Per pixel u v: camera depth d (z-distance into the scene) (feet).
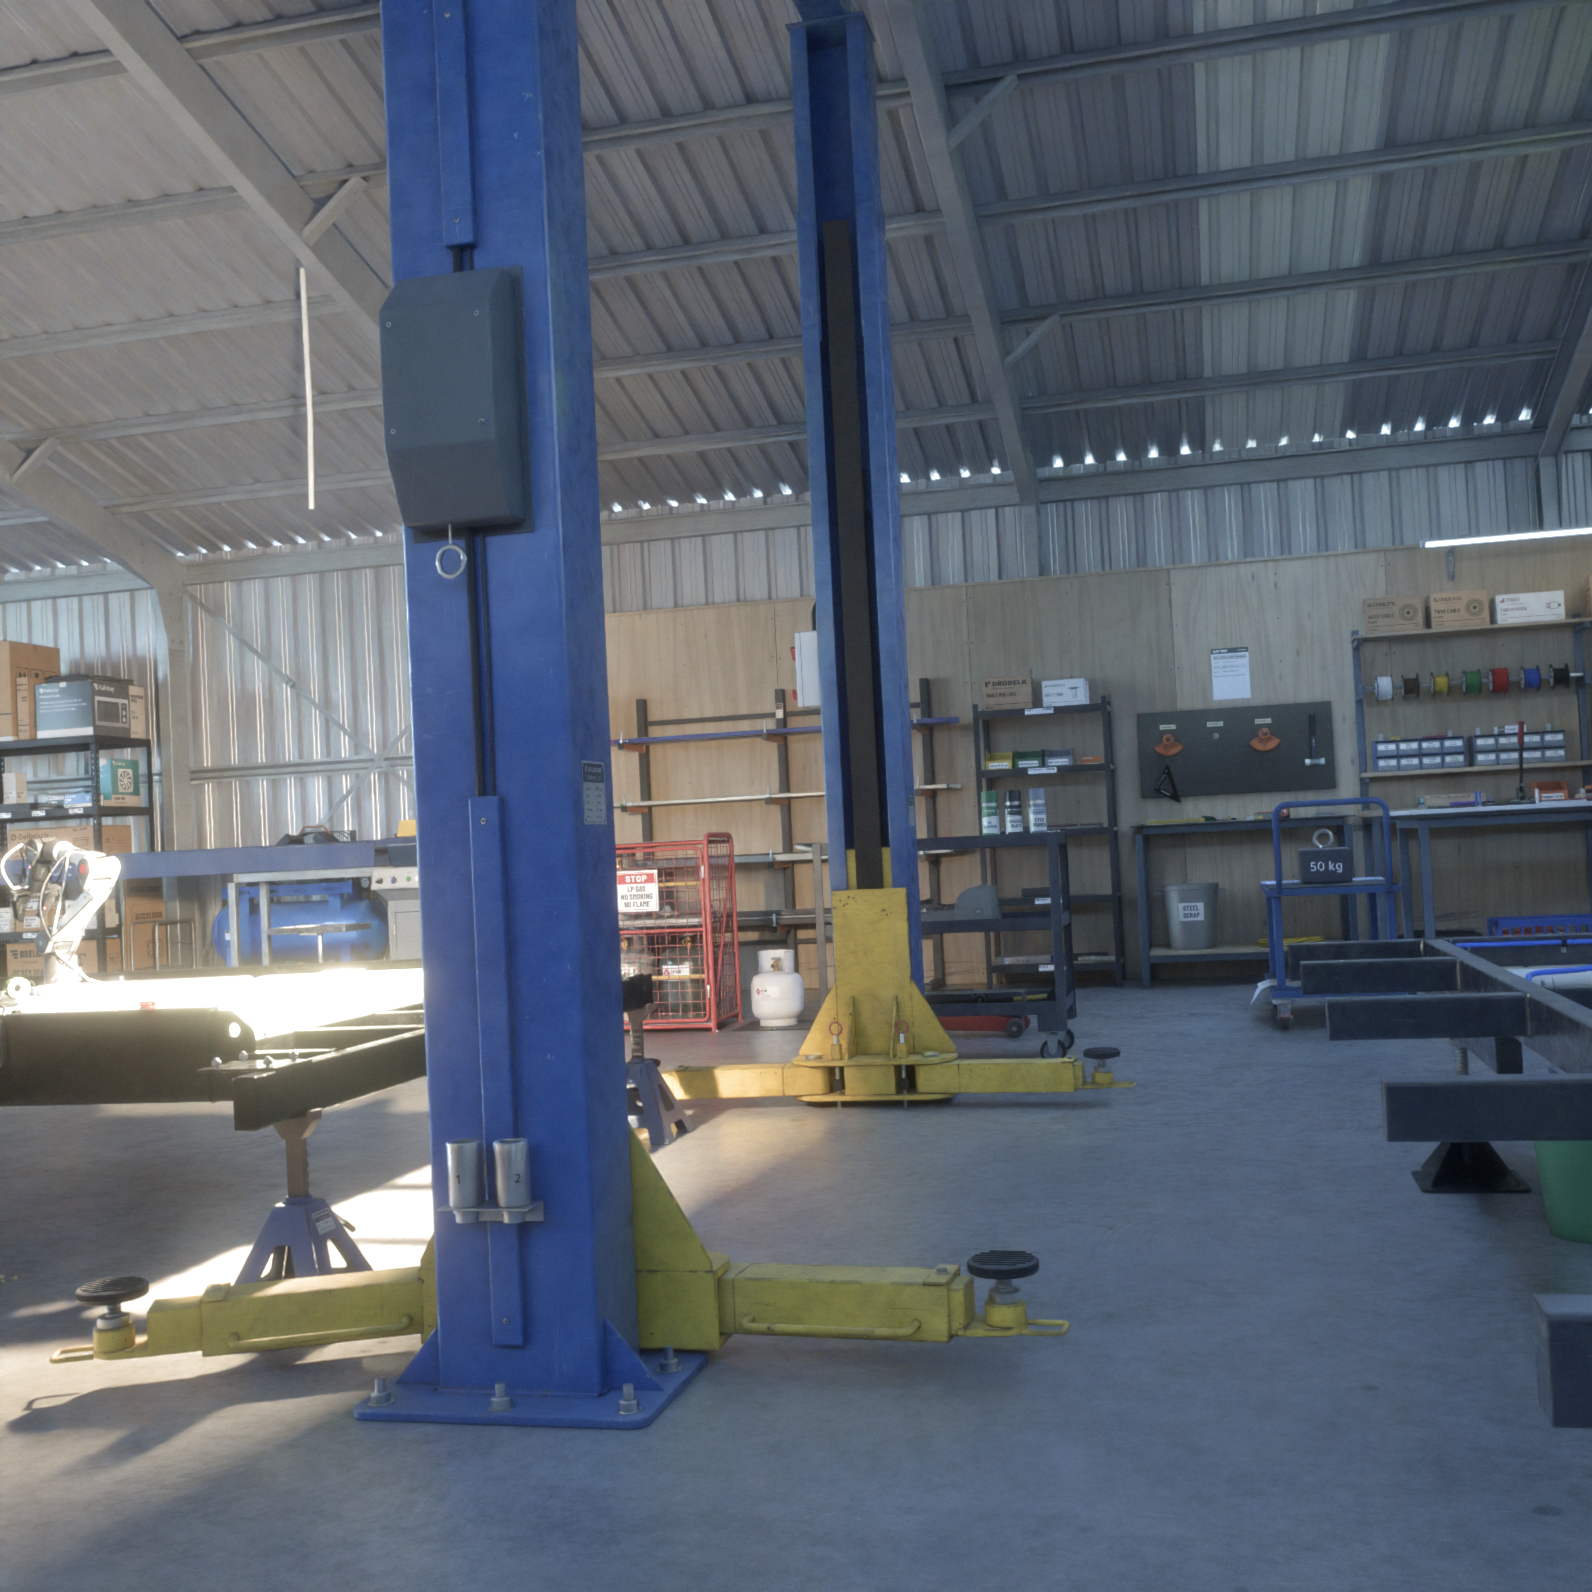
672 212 26.117
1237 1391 8.521
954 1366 9.156
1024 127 23.993
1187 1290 10.430
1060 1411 8.357
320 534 37.420
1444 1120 6.704
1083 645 32.776
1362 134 24.046
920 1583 6.497
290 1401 9.126
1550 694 30.777
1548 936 14.222
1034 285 27.756
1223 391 30.484
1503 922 23.002
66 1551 7.226
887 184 25.268
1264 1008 26.216
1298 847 31.774
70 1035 11.927
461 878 9.009
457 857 9.016
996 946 32.977
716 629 34.532
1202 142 24.257
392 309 8.732
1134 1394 8.554
